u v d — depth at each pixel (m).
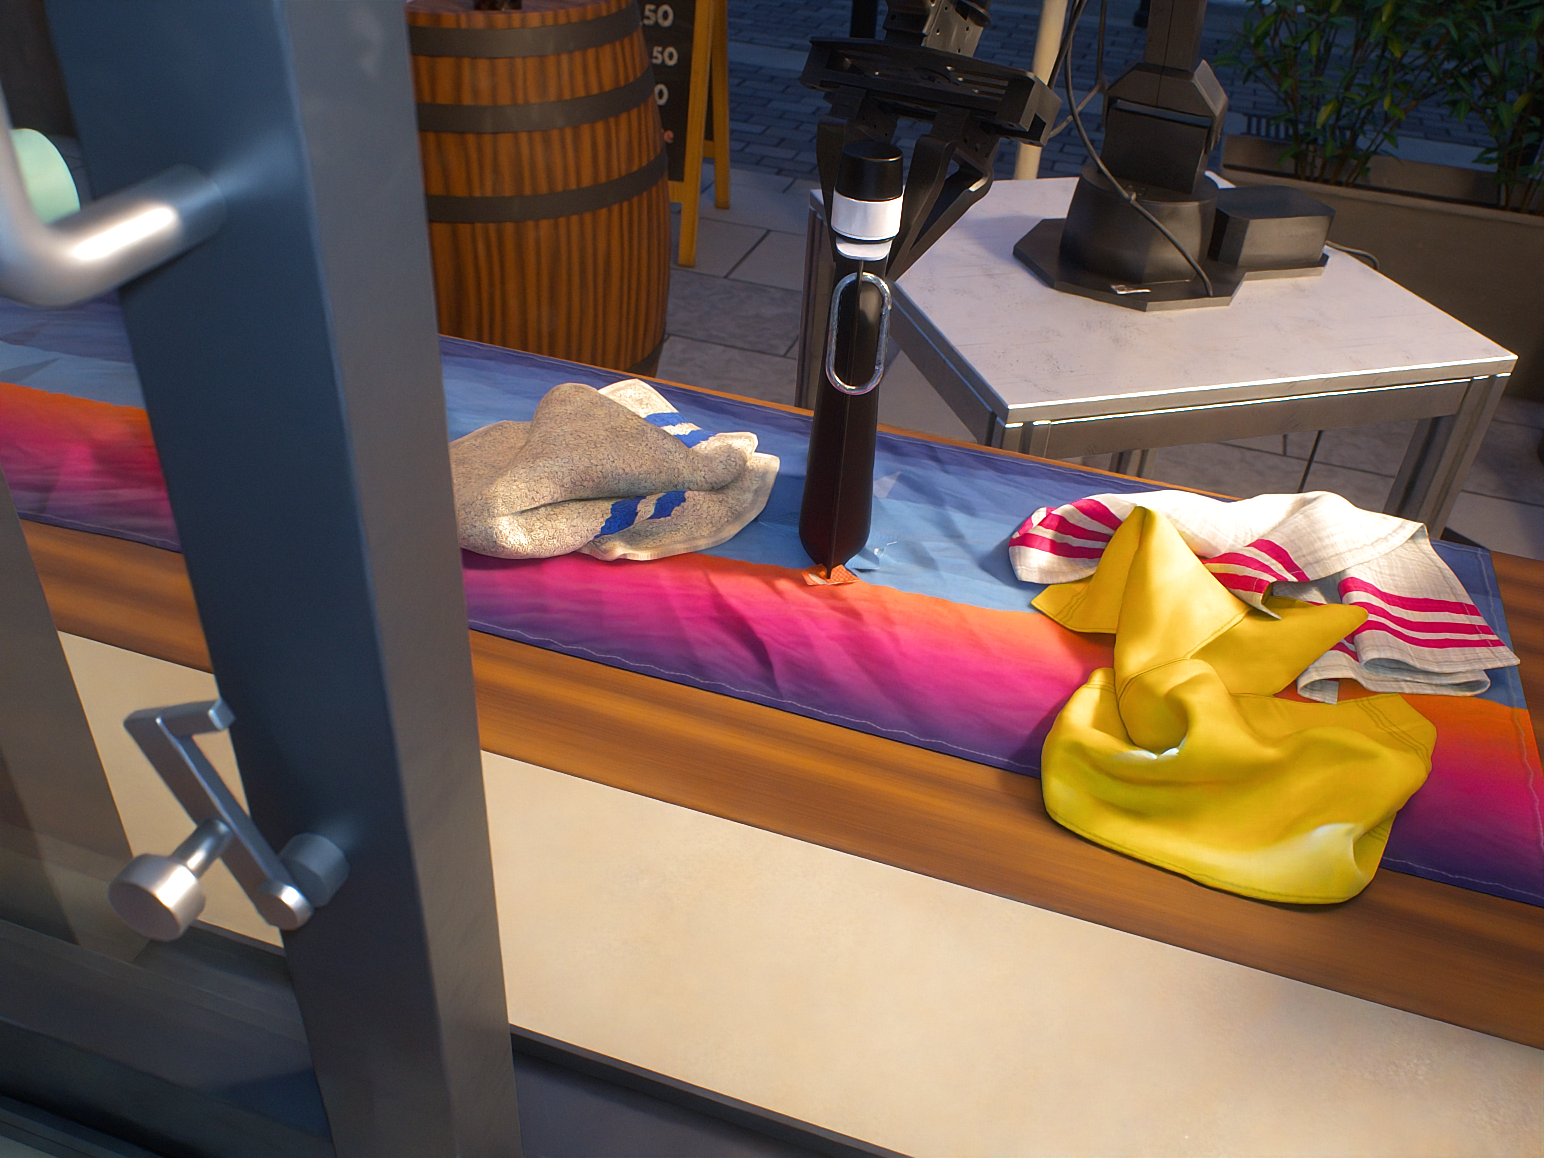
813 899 0.562
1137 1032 0.516
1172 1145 0.478
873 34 3.932
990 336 1.072
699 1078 0.489
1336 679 0.702
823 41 0.723
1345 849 0.574
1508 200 3.154
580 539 0.744
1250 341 1.093
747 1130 0.460
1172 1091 0.496
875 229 0.671
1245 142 3.450
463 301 2.217
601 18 2.134
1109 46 6.147
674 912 0.552
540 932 0.539
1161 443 1.041
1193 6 1.042
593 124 2.171
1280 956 0.551
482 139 2.094
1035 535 0.762
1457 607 0.754
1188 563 0.708
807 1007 0.517
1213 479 2.872
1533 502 2.871
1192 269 1.167
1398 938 0.563
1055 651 0.712
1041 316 1.111
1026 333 1.081
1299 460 2.965
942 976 0.533
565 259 2.230
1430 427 1.154
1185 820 0.608
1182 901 0.573
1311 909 0.574
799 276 3.670
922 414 2.904
